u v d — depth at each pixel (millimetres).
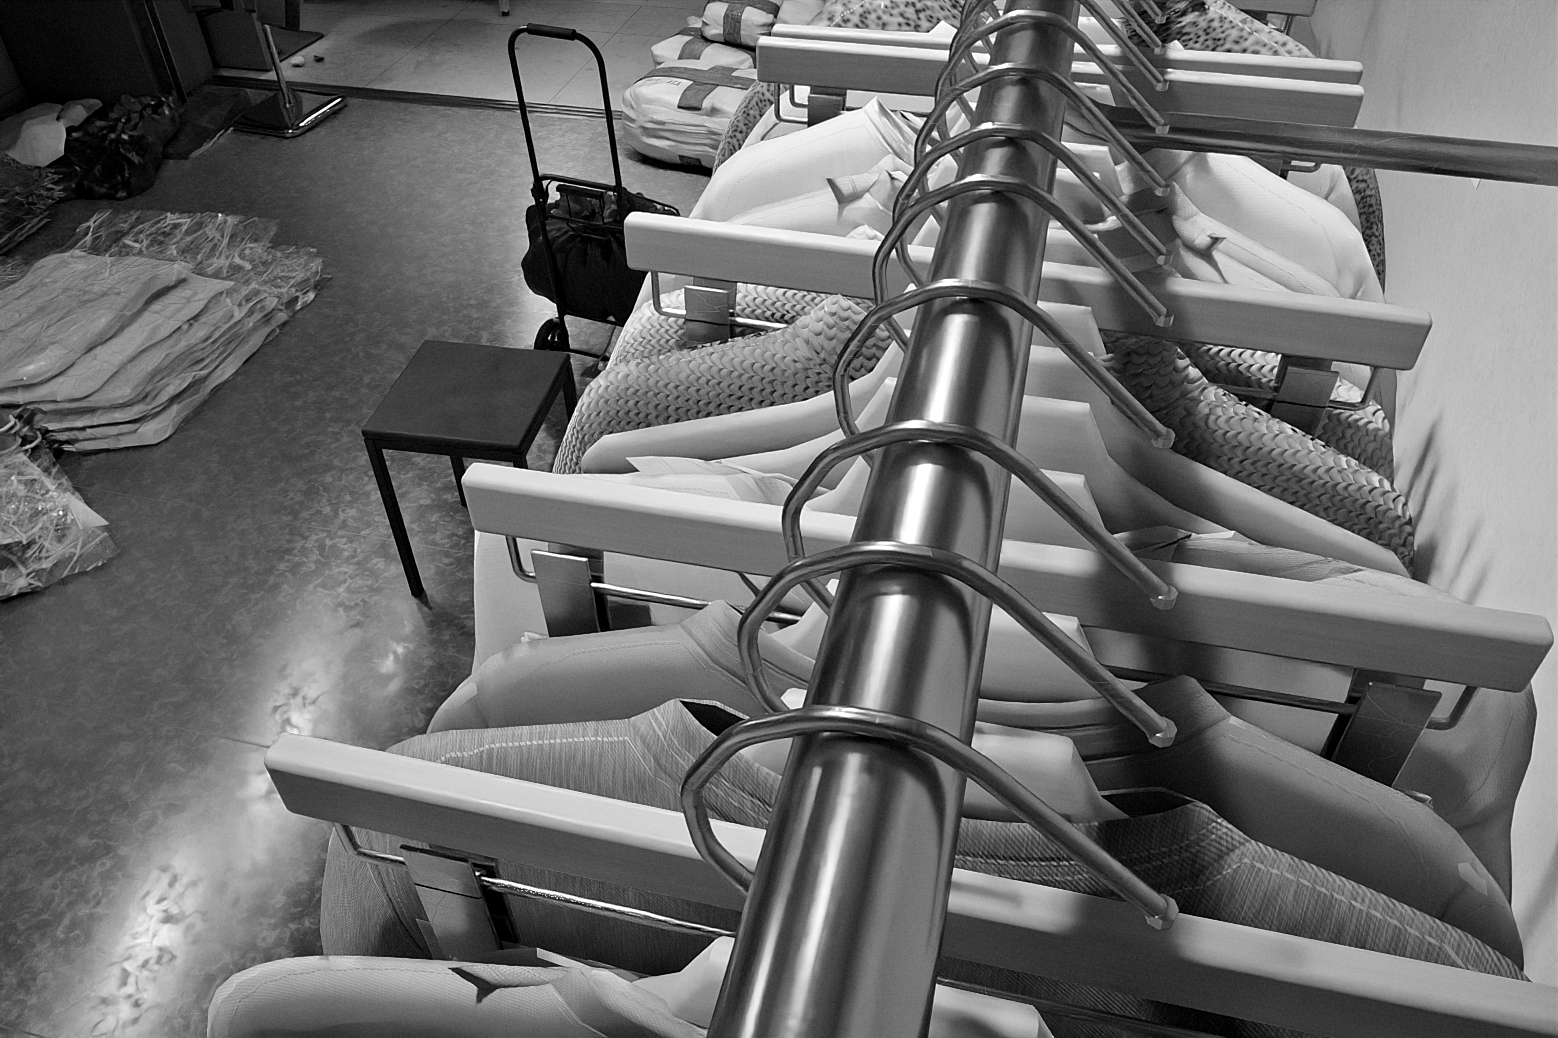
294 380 3206
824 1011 125
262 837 2130
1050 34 343
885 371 475
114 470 2923
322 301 3511
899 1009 129
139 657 2458
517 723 437
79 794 2203
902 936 134
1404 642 353
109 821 2158
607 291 2978
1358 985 265
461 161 4216
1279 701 388
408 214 3918
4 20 4491
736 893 302
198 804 2184
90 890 2052
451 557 2677
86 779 2228
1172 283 496
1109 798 352
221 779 2226
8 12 4463
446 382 2396
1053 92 317
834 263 524
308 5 5489
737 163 687
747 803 338
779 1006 126
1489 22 1000
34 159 4048
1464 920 382
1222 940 274
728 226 532
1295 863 323
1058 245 527
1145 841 317
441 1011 319
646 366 552
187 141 4331
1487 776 421
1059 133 308
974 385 211
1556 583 731
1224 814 375
